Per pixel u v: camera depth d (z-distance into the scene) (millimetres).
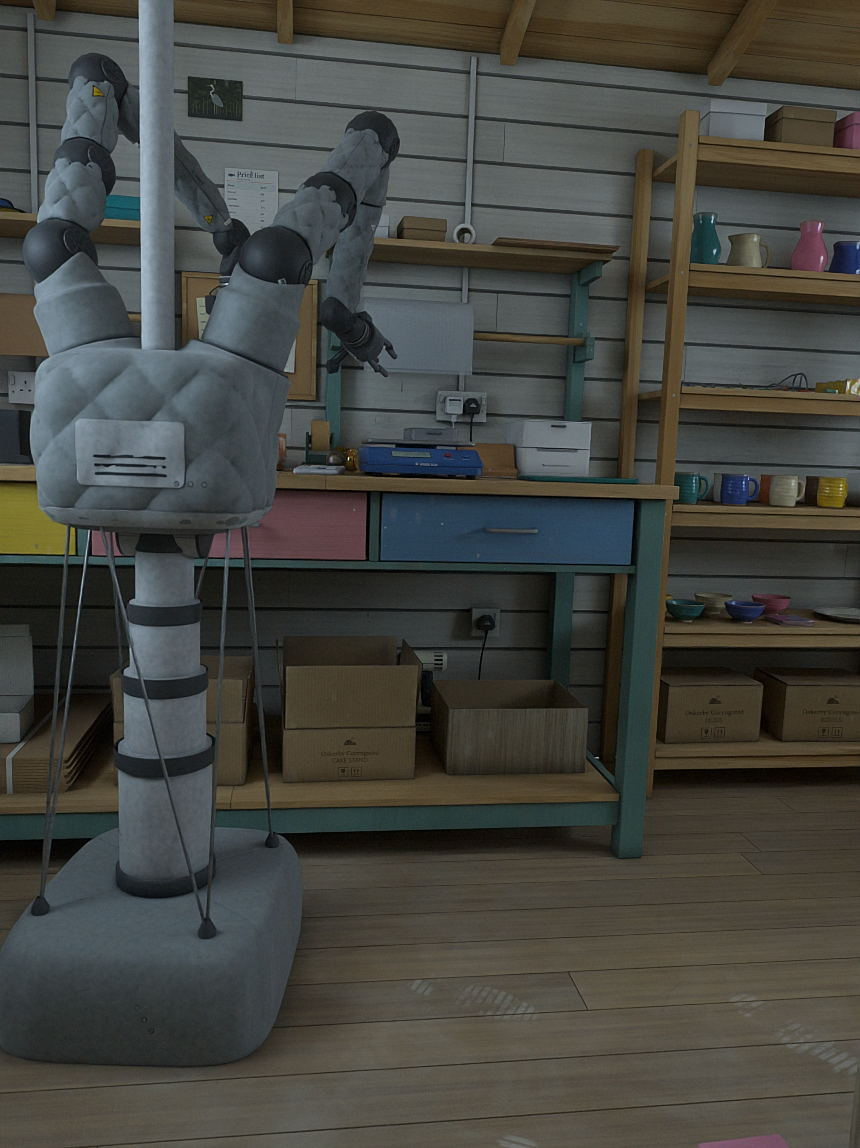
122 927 1446
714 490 2728
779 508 2515
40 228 1462
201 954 1396
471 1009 1562
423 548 2011
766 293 2670
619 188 2678
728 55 2513
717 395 2453
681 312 2399
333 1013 1537
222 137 2506
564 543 2055
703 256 2472
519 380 2715
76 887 1572
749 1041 1500
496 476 2419
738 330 2788
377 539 1998
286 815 2062
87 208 1510
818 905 1979
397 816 2100
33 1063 1388
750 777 2787
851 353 2854
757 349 2805
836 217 2782
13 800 2001
